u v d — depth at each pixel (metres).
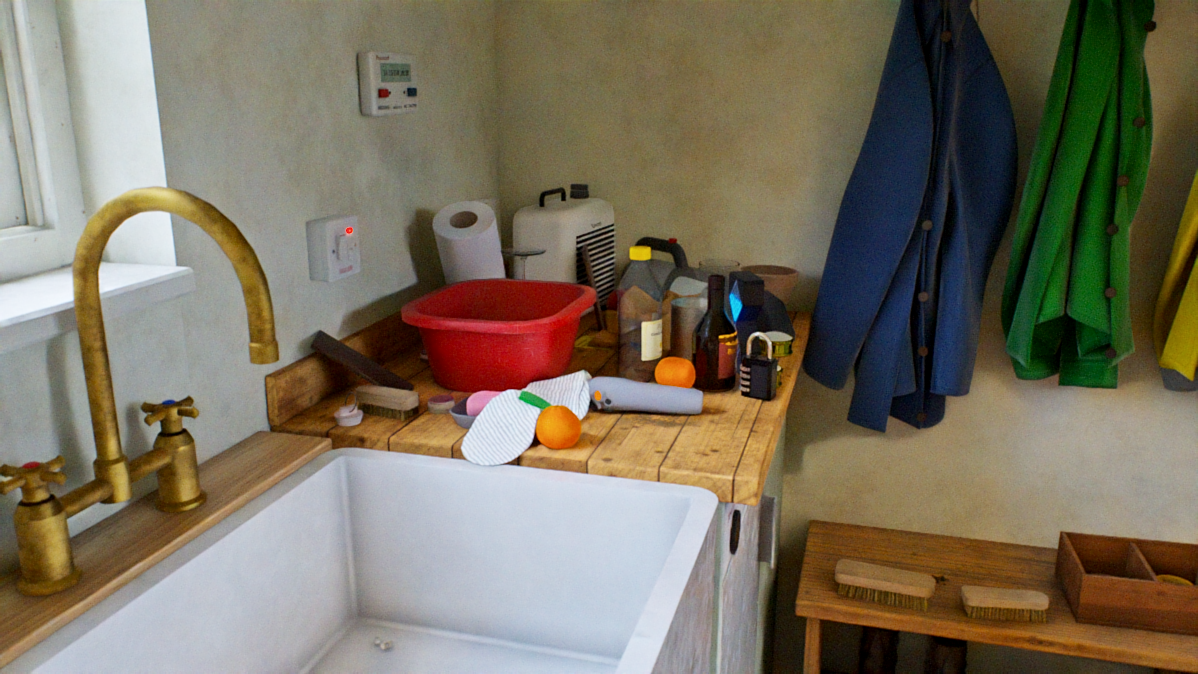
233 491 1.096
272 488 1.128
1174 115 1.665
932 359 1.772
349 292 1.485
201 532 1.019
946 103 1.622
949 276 1.692
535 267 1.767
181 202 0.850
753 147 1.876
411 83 1.571
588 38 1.911
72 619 0.858
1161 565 1.746
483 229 1.599
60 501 0.901
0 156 1.049
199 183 1.140
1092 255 1.597
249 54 1.211
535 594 1.196
